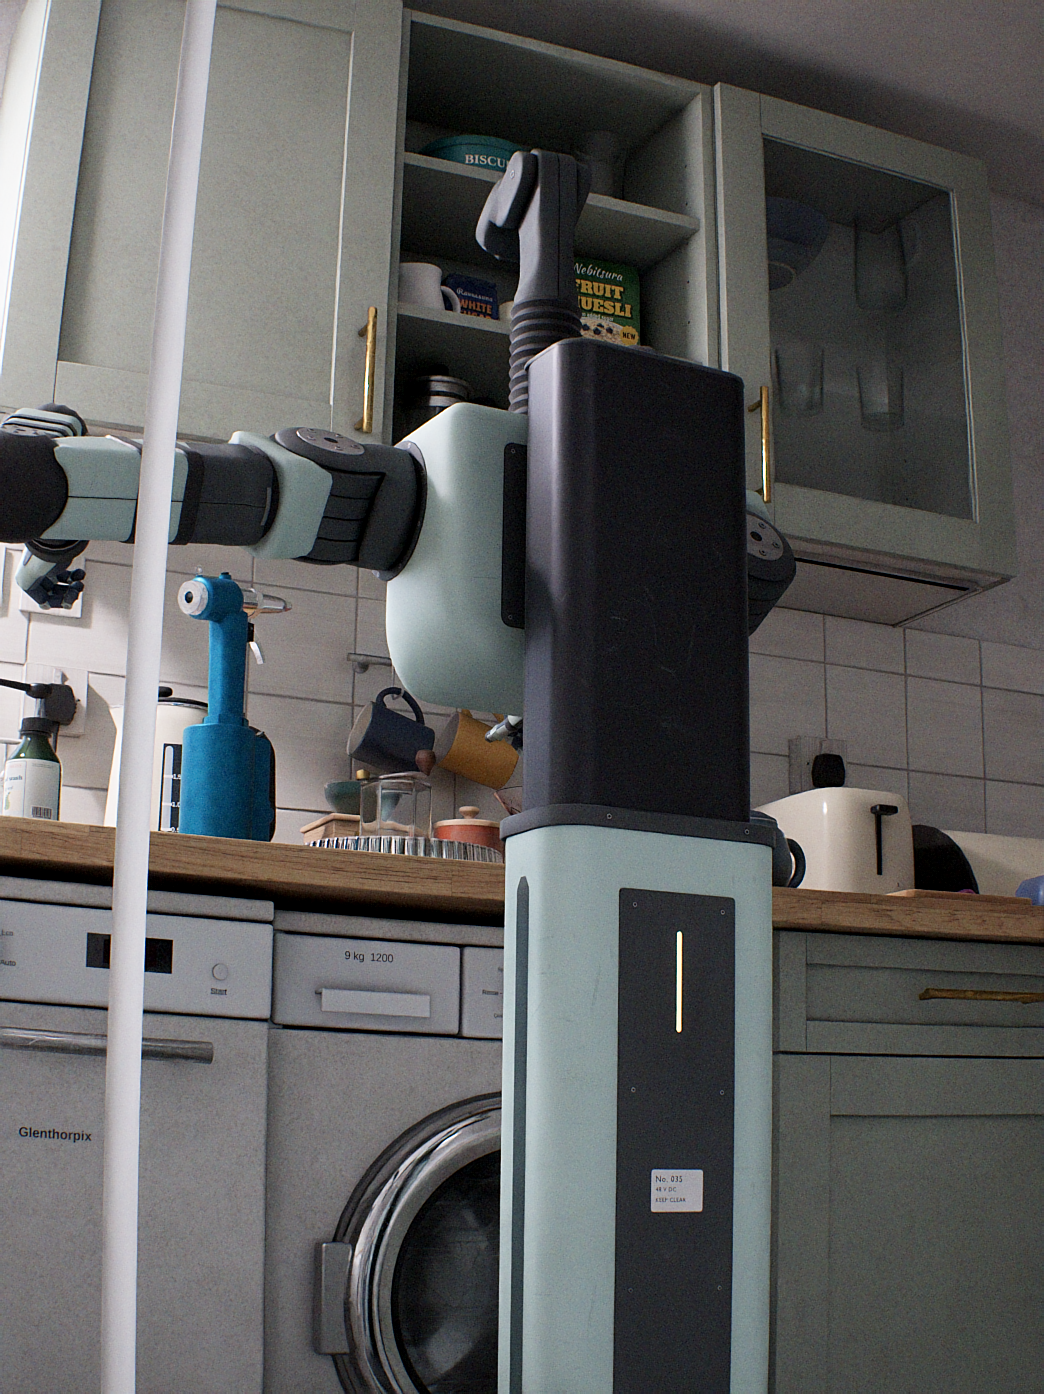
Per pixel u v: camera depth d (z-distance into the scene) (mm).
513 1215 1523
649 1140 1521
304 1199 2108
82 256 2483
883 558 2928
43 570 1912
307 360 2586
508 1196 1534
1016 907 2489
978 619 3348
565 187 1896
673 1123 1534
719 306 2892
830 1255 2334
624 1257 1491
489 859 2278
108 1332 360
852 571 2992
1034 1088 2497
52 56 2510
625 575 1631
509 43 2838
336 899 2213
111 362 2472
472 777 2813
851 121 3055
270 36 2661
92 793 2656
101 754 2672
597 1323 1471
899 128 3368
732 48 3138
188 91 415
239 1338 2003
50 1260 1939
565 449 1642
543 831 1561
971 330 3065
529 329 1859
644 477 1659
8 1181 1939
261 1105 2067
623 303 2985
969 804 3253
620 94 2976
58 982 2001
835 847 2719
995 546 2993
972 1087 2456
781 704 3137
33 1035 1923
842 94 3265
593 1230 1485
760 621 1957
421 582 1730
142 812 382
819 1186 2337
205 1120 2039
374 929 2203
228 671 2204
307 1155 2120
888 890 2729
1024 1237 2456
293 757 2786
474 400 2763
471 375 2889
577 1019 1518
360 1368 2055
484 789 2897
